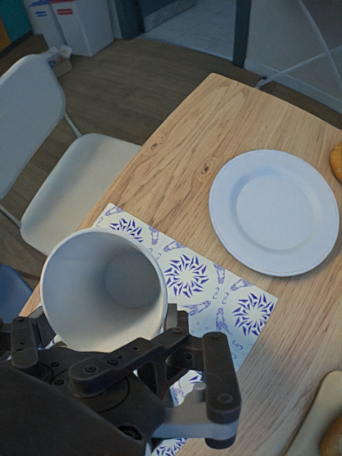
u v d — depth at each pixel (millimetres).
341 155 396
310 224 376
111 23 1811
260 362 310
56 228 719
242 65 1616
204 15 2070
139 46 1837
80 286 205
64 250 164
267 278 354
